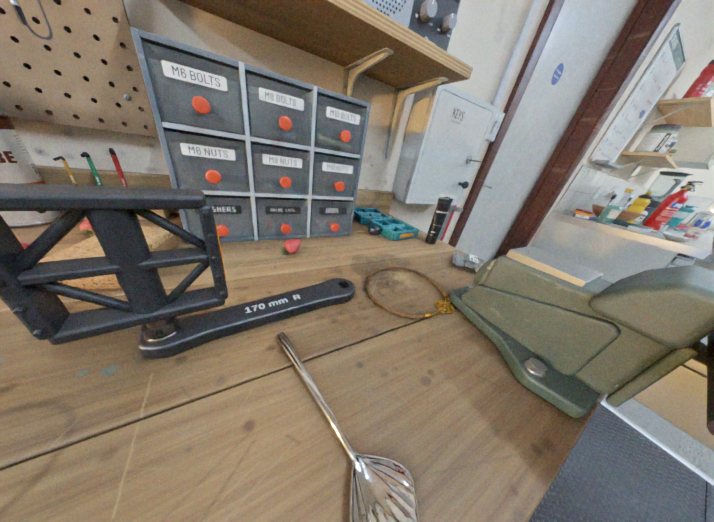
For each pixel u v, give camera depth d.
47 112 0.288
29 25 0.250
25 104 0.275
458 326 0.237
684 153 1.660
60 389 0.128
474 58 0.574
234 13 0.311
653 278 0.147
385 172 0.620
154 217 0.122
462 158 0.634
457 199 0.722
